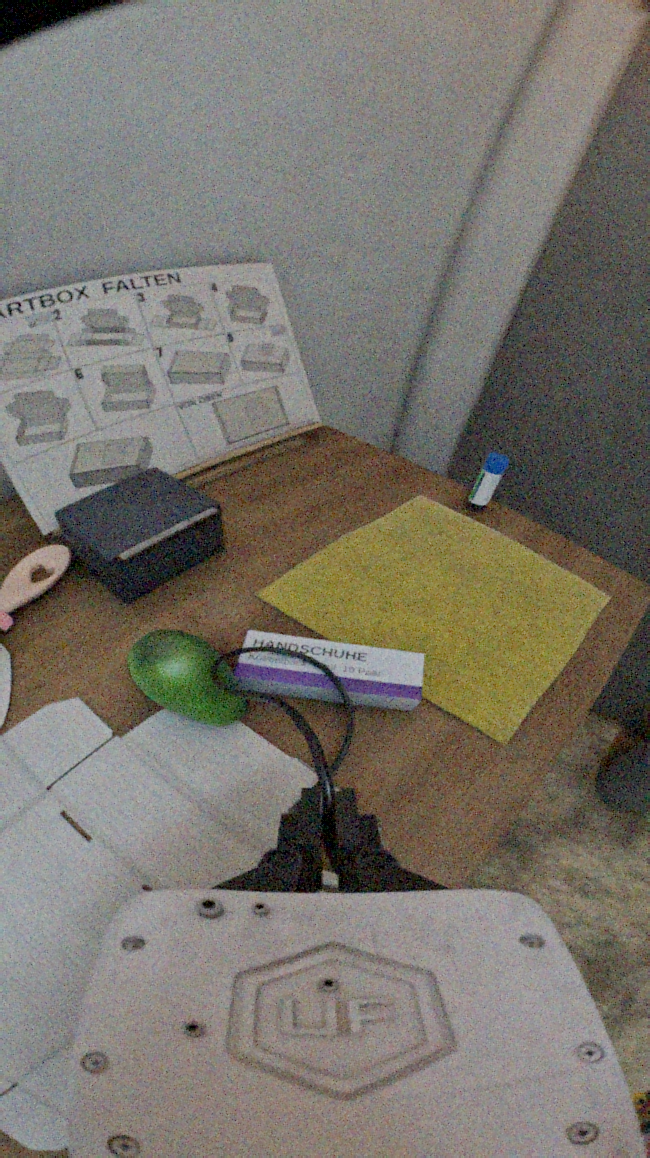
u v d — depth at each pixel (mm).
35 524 429
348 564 478
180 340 424
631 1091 576
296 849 134
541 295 661
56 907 213
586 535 1016
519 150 438
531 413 872
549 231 576
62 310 303
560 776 1255
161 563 391
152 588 404
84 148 151
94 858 247
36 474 367
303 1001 59
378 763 350
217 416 509
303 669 356
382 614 445
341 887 137
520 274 681
